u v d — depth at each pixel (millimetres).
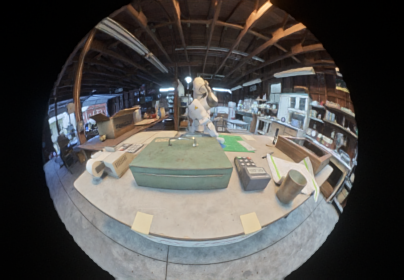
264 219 150
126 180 259
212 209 203
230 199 230
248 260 256
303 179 154
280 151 511
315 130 1010
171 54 2865
